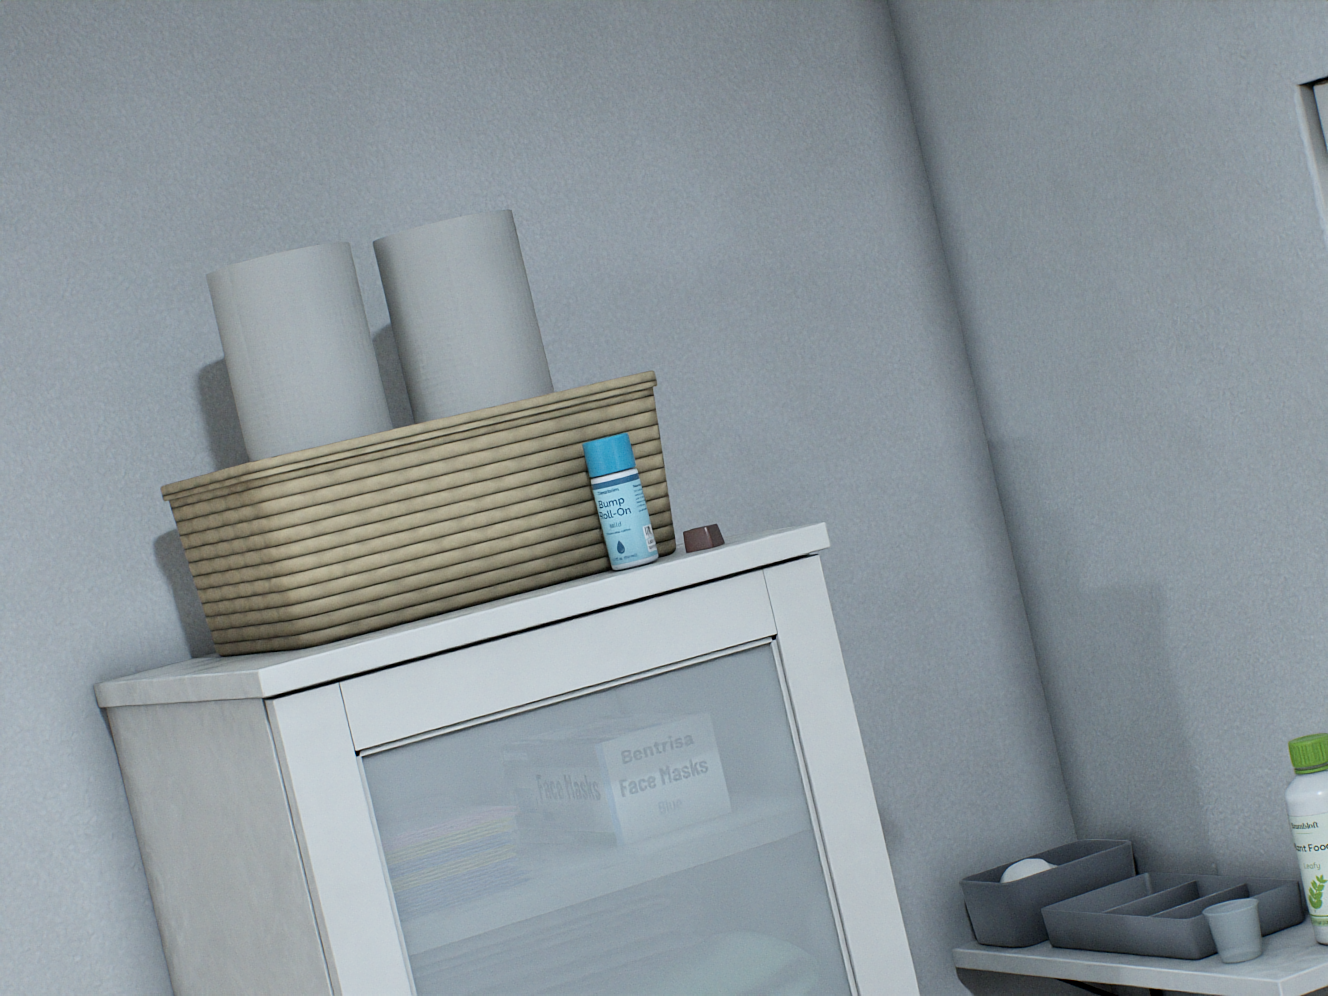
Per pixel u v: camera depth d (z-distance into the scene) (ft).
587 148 9.023
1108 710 9.304
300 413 7.713
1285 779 8.622
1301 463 8.261
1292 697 8.514
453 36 8.859
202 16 8.528
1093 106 8.717
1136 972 8.456
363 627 7.517
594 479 7.678
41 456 8.243
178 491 7.925
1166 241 8.561
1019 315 9.259
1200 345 8.530
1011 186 9.150
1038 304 9.161
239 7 8.578
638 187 9.089
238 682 7.211
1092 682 9.346
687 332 9.127
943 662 9.438
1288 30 7.929
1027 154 9.044
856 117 9.435
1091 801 9.491
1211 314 8.458
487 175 8.876
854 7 9.459
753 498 9.186
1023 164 9.073
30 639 8.195
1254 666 8.632
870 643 9.329
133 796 8.223
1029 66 8.941
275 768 7.176
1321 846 8.103
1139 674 9.123
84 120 8.359
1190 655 8.883
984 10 9.075
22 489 8.214
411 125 8.782
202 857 7.812
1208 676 8.829
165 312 8.422
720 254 9.194
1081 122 8.782
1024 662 9.567
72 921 8.192
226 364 7.859
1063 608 9.395
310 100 8.652
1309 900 8.172
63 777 8.209
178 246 8.452
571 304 8.966
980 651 9.499
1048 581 9.434
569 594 7.434
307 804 7.125
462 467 7.641
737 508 9.160
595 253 9.011
